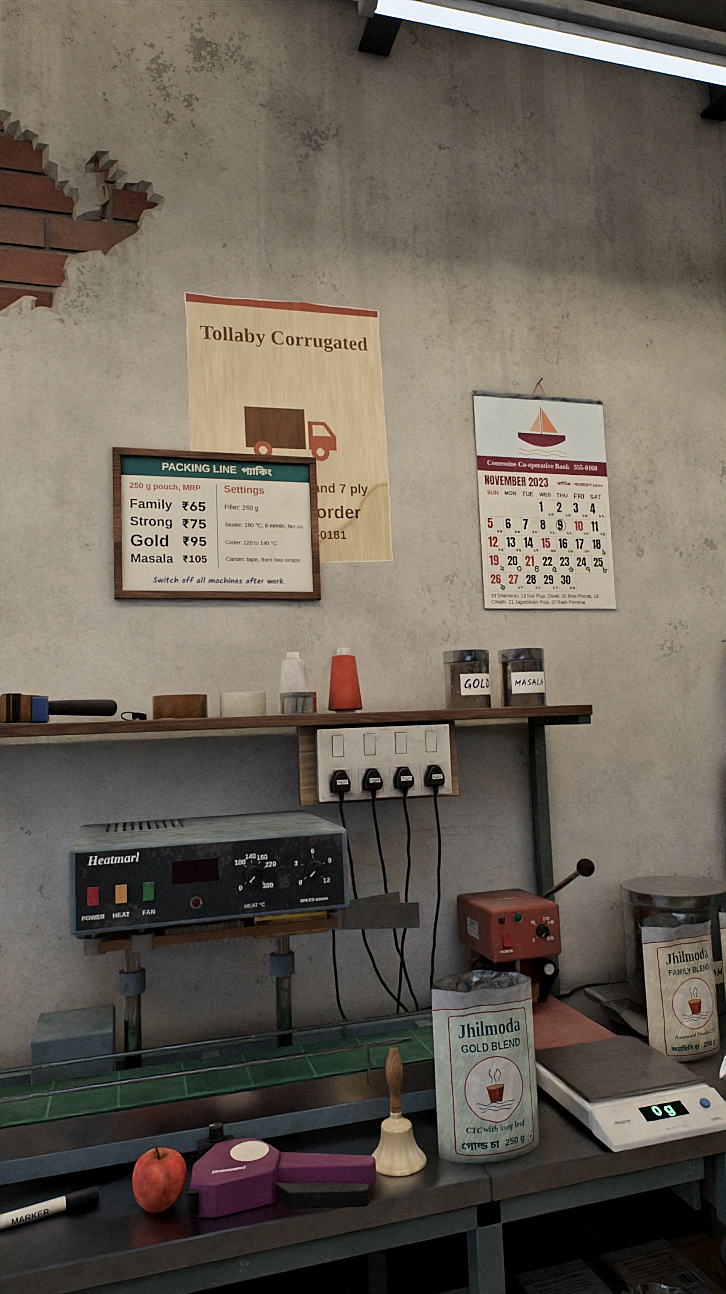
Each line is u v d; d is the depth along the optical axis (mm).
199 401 1851
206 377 1861
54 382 1770
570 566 2063
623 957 2003
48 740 1697
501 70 2157
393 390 1984
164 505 1804
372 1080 1315
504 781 1963
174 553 1799
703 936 1563
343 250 1984
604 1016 1757
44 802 1684
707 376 2241
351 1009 1812
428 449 1994
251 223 1927
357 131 2026
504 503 2029
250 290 1911
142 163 1870
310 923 1350
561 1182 1187
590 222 2186
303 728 1619
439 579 1969
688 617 2149
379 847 1581
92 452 1778
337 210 1990
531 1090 1236
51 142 1819
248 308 1903
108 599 1757
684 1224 1978
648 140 2264
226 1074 1320
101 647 1744
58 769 1697
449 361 2033
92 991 1674
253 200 1934
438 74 2104
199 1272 1058
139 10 1904
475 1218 1163
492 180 2117
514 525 2031
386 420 1972
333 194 1992
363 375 1965
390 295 2007
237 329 1891
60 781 1696
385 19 1959
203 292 1880
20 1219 1084
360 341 1971
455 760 1698
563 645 2042
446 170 2083
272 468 1878
